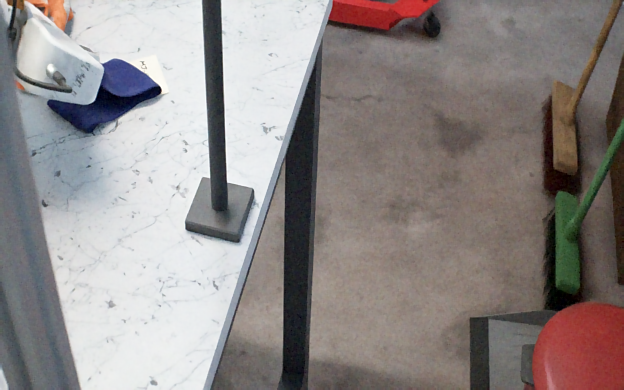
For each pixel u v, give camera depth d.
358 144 2.336
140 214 0.869
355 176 2.254
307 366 1.606
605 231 2.152
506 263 2.072
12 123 0.334
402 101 2.463
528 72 2.581
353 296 1.992
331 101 2.451
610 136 2.354
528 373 1.408
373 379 1.842
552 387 1.369
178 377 0.743
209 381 0.760
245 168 0.919
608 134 2.385
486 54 2.631
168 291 0.806
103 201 0.879
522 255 2.090
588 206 1.904
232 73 1.025
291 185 1.310
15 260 0.354
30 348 0.388
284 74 1.027
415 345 1.905
